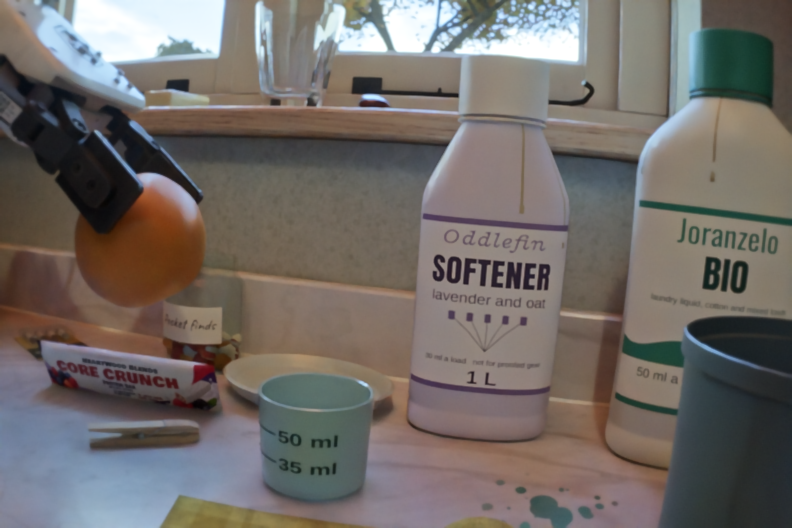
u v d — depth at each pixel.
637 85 0.657
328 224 0.585
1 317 0.636
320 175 0.581
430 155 0.554
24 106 0.259
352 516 0.324
